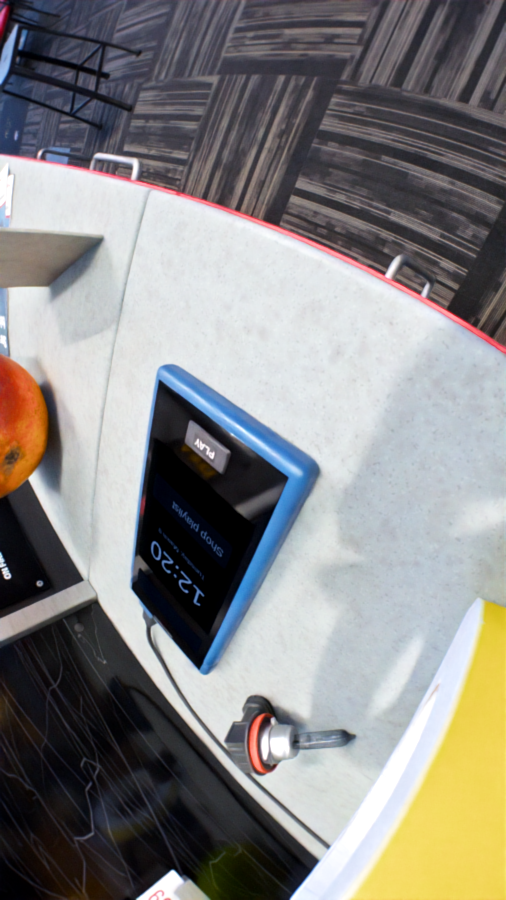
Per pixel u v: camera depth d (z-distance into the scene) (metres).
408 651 0.102
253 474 0.115
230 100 1.000
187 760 0.232
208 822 0.196
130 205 0.142
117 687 0.260
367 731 0.122
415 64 0.600
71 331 0.212
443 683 0.050
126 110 1.355
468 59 0.514
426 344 0.079
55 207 0.197
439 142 0.657
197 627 0.168
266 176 1.016
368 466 0.099
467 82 0.545
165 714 0.257
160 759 0.226
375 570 0.105
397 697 0.108
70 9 1.521
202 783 0.220
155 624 0.233
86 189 0.166
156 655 0.239
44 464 0.323
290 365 0.108
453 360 0.076
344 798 0.144
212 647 0.164
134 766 0.215
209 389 0.129
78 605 0.296
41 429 0.247
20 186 0.242
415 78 0.619
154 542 0.173
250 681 0.170
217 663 0.183
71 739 0.214
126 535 0.223
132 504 0.205
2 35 1.533
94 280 0.178
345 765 0.137
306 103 0.837
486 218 0.656
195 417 0.127
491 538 0.078
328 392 0.102
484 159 0.605
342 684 0.125
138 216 0.141
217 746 0.232
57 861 0.141
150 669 0.273
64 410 0.249
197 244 0.121
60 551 0.339
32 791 0.173
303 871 0.177
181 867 0.164
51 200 0.200
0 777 0.170
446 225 0.726
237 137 1.036
